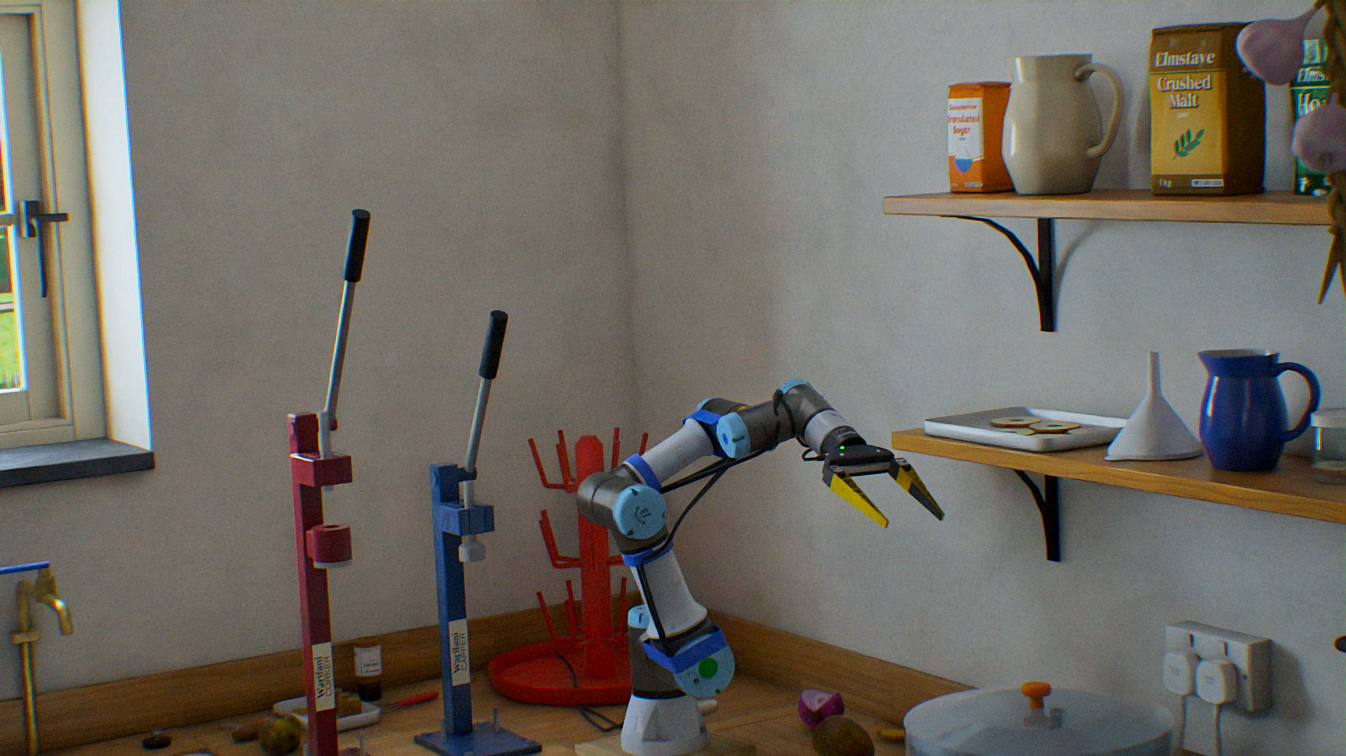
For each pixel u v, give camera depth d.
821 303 3.639
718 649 3.264
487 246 3.987
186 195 3.697
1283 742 2.884
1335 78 1.480
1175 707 3.044
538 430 4.066
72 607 3.648
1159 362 3.004
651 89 4.010
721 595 3.981
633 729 3.393
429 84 3.906
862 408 3.574
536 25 4.005
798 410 3.297
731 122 3.806
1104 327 3.087
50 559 3.624
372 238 3.872
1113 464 2.803
